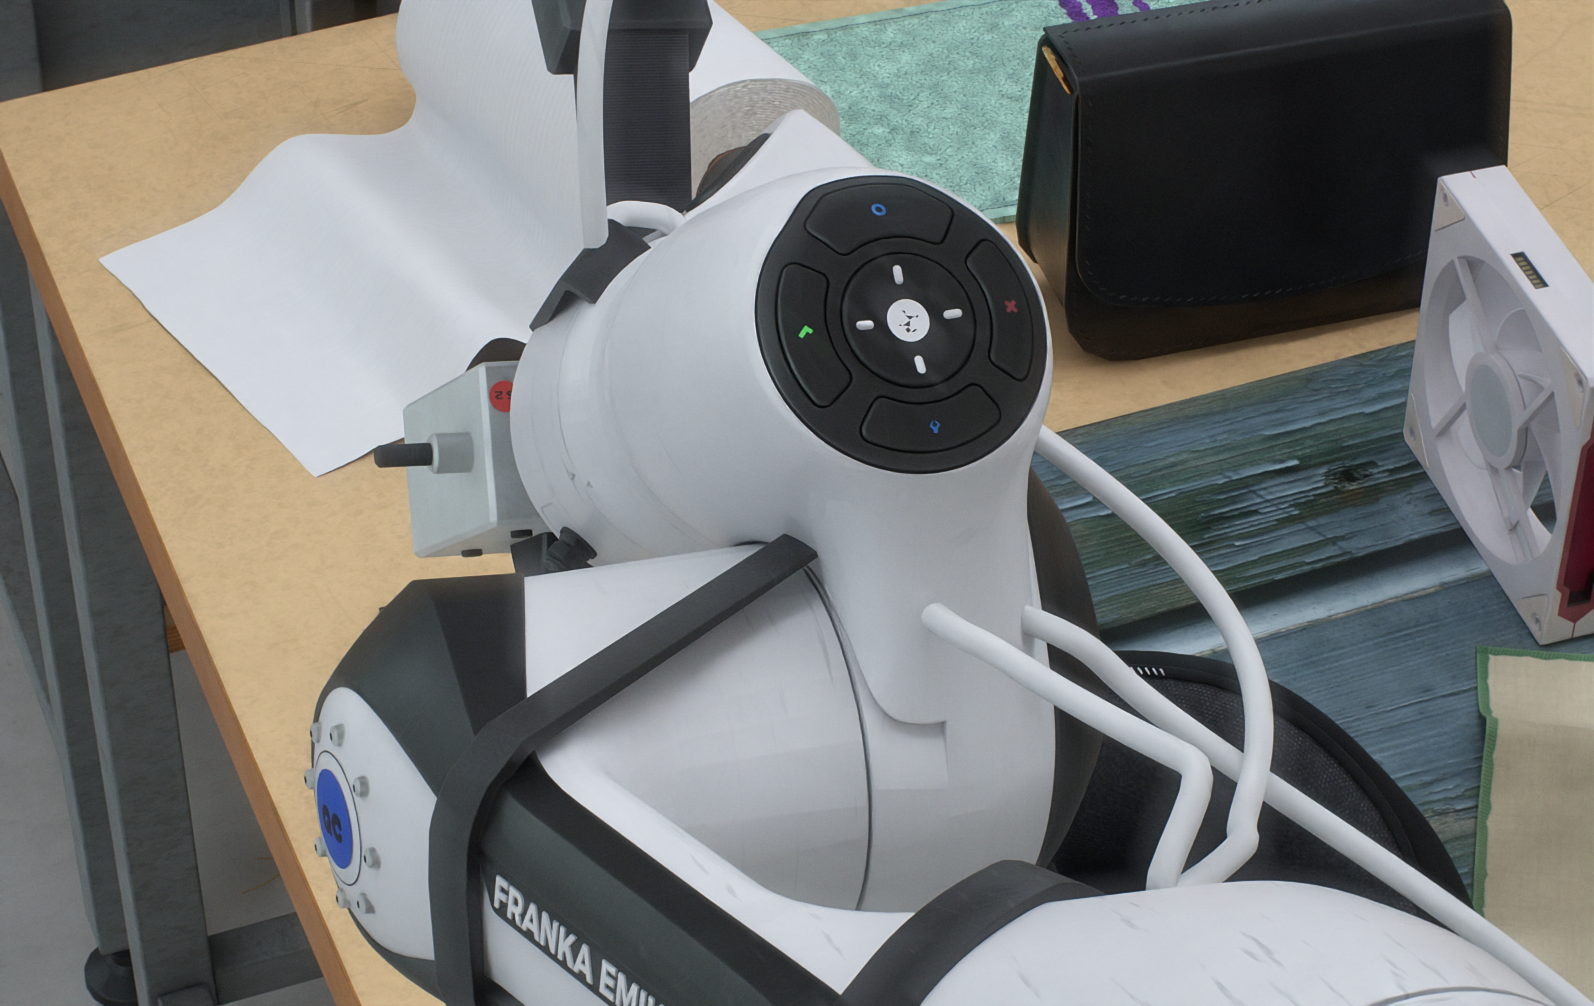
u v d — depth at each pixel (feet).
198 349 5.624
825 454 2.848
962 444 2.872
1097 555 5.305
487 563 5.292
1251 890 2.473
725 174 3.435
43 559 7.184
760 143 3.401
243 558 5.294
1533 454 5.152
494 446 3.445
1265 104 5.417
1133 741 2.750
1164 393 5.579
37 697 7.968
